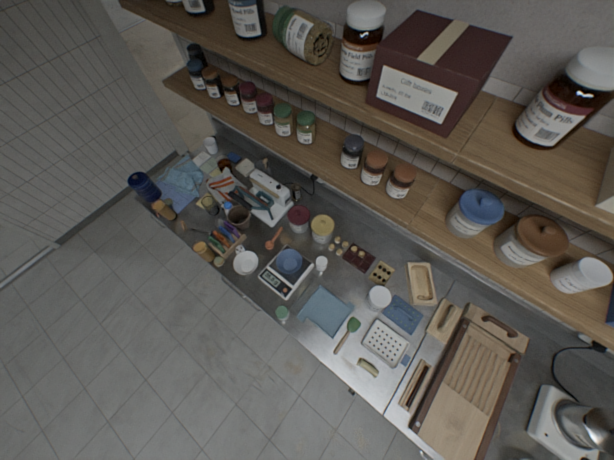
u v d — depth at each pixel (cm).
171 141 258.9
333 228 118.2
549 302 63.5
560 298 63.8
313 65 64.8
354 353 103.4
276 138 93.6
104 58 184.9
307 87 61.4
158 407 171.0
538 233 60.7
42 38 156.6
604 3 39.9
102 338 192.7
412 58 44.6
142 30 407.7
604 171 46.2
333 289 115.8
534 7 44.6
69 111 185.4
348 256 122.1
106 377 180.5
